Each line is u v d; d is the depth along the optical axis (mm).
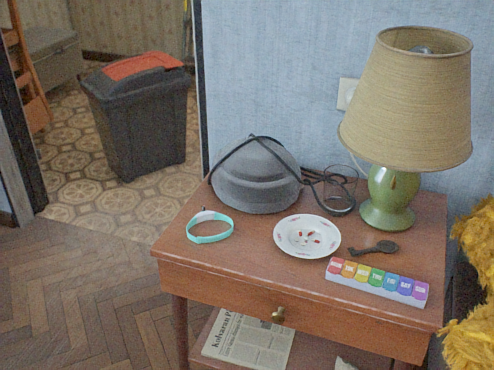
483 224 982
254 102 1271
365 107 890
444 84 816
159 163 2301
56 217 2023
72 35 2889
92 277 1738
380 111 864
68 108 2879
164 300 1648
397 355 918
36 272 1760
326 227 1031
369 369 1201
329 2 1068
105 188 2195
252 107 1282
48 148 2492
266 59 1194
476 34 1000
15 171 1872
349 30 1086
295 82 1200
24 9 3011
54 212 2051
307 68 1169
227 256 983
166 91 2078
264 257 980
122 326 1559
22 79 2334
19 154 1879
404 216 1048
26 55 2350
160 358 1461
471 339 709
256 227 1058
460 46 896
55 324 1566
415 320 850
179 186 2207
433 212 1100
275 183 1056
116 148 2100
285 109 1251
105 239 1908
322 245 990
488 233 963
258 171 1055
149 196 2144
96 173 2298
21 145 1864
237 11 1153
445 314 1250
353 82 1139
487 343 688
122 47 3394
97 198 2133
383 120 864
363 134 899
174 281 1035
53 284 1711
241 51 1206
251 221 1075
